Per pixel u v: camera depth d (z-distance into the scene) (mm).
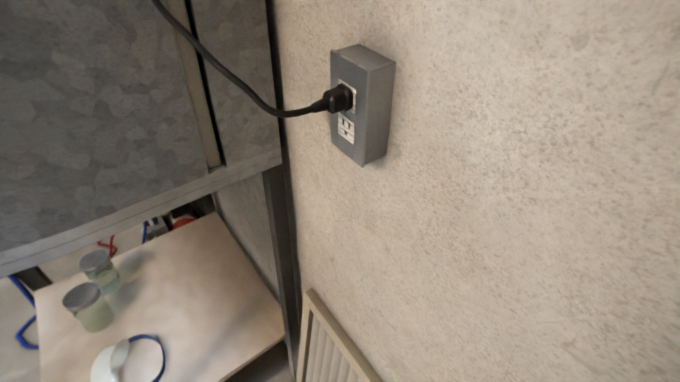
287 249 885
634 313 295
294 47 573
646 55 234
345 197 615
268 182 745
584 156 280
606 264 297
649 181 254
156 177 582
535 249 347
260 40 582
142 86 504
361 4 418
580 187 291
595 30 247
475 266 421
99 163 517
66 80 451
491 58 314
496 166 349
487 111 335
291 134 700
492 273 403
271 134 685
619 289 296
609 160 267
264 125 666
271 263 1183
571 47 261
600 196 281
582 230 303
